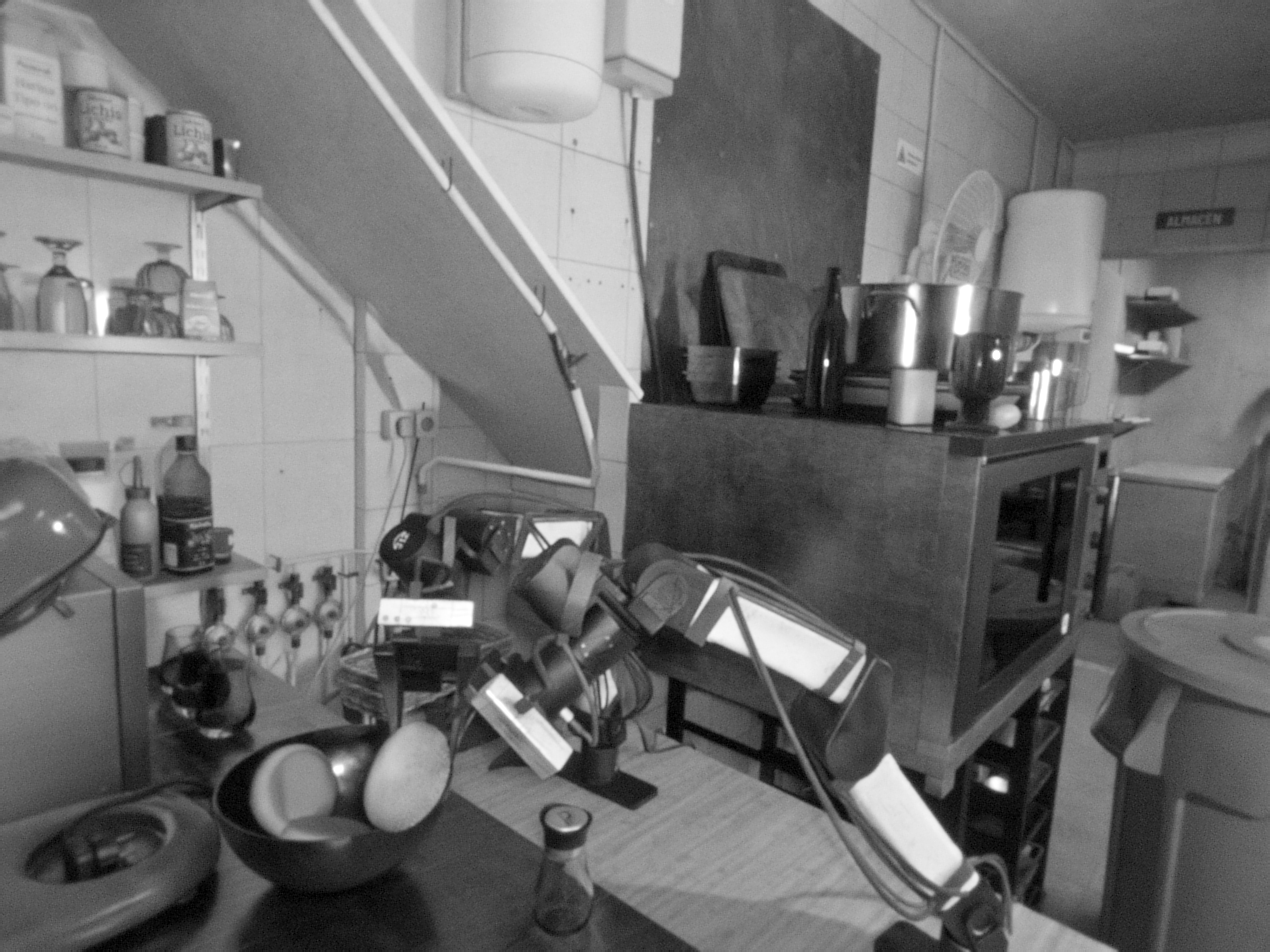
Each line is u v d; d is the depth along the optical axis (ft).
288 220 5.951
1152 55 9.240
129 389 5.386
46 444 5.078
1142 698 5.965
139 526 4.907
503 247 4.824
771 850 3.712
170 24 4.585
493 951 2.603
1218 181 11.635
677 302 5.761
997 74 9.704
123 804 3.022
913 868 2.519
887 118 7.838
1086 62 9.543
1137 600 15.926
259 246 5.903
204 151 4.871
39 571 2.349
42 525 2.349
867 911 3.328
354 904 2.787
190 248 5.554
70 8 4.834
